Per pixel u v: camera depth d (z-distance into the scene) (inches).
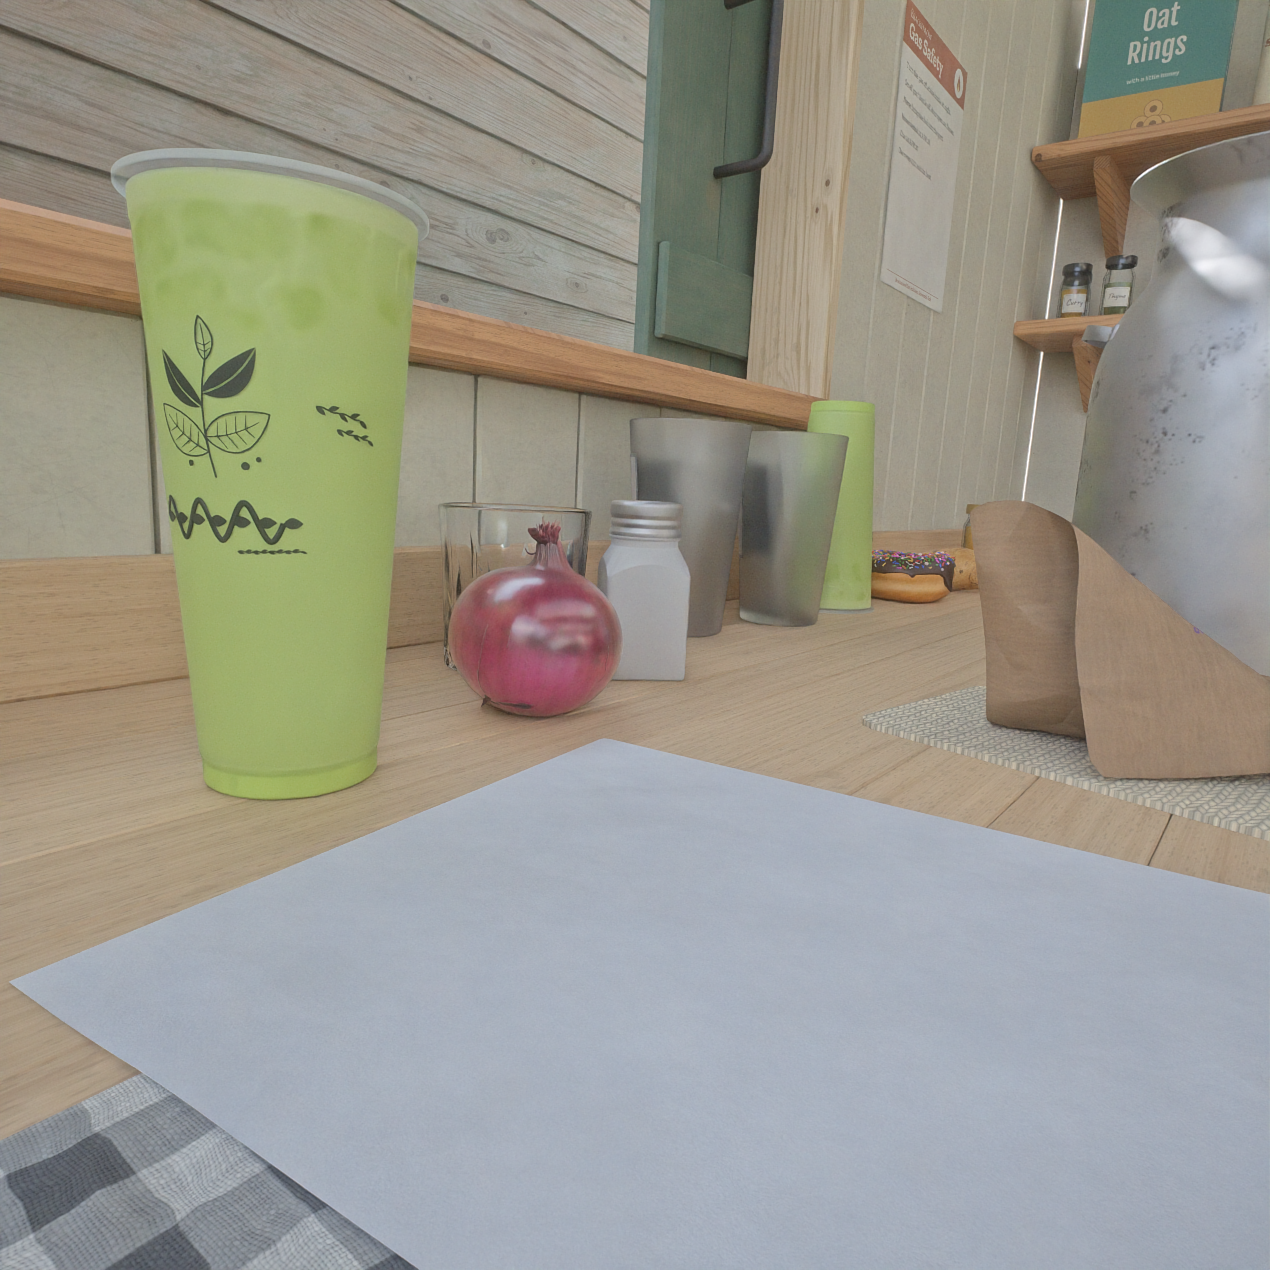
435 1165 5.06
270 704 10.27
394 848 9.41
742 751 13.59
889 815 11.13
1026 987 7.23
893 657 22.16
